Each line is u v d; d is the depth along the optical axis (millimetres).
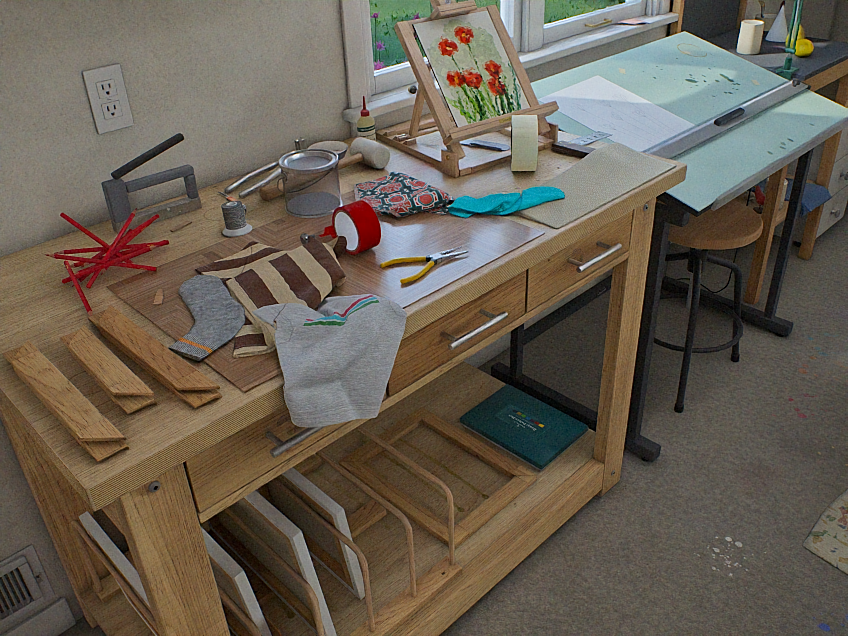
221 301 1165
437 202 1429
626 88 2105
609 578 1810
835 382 2409
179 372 1002
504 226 1376
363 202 1282
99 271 1257
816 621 1687
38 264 1323
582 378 2477
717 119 1991
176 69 1464
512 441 2015
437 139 1793
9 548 1573
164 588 1043
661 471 2105
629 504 2007
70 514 1590
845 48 2635
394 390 1245
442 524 1790
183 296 1190
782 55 2578
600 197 1470
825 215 3150
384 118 1866
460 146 1592
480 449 2004
